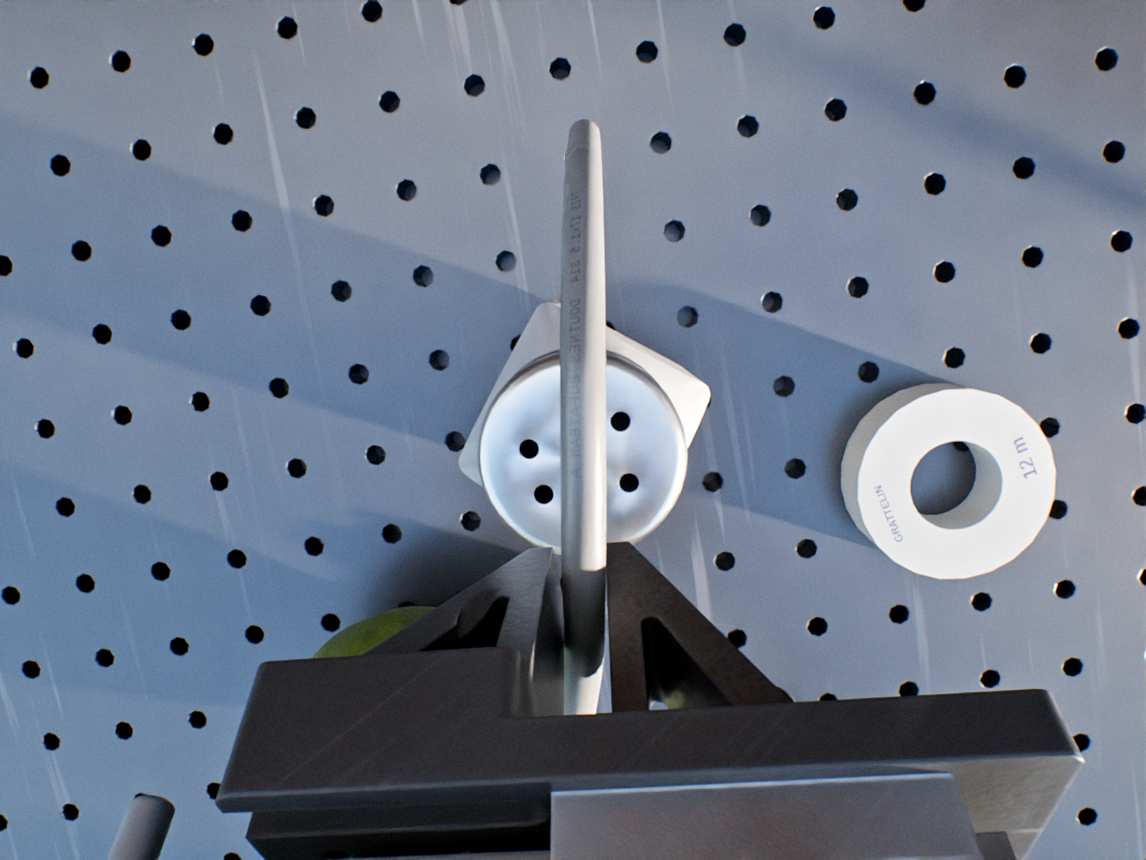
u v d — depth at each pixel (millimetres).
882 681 257
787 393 249
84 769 271
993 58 231
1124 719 256
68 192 245
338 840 93
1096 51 230
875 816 79
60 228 247
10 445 257
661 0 232
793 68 233
